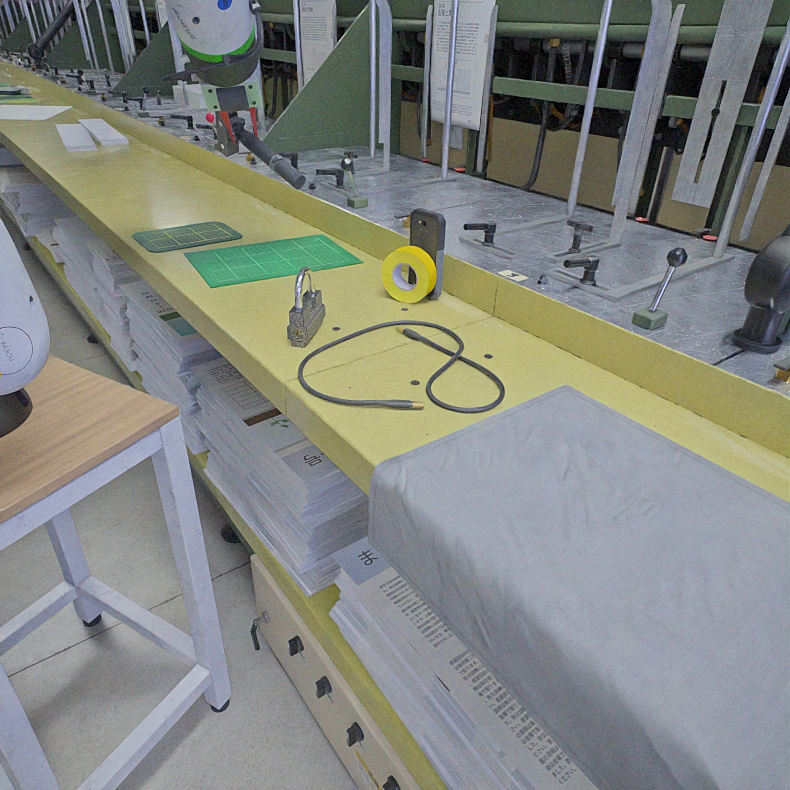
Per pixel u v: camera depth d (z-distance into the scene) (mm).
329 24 1783
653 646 432
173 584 1457
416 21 1515
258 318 882
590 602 463
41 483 713
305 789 1084
